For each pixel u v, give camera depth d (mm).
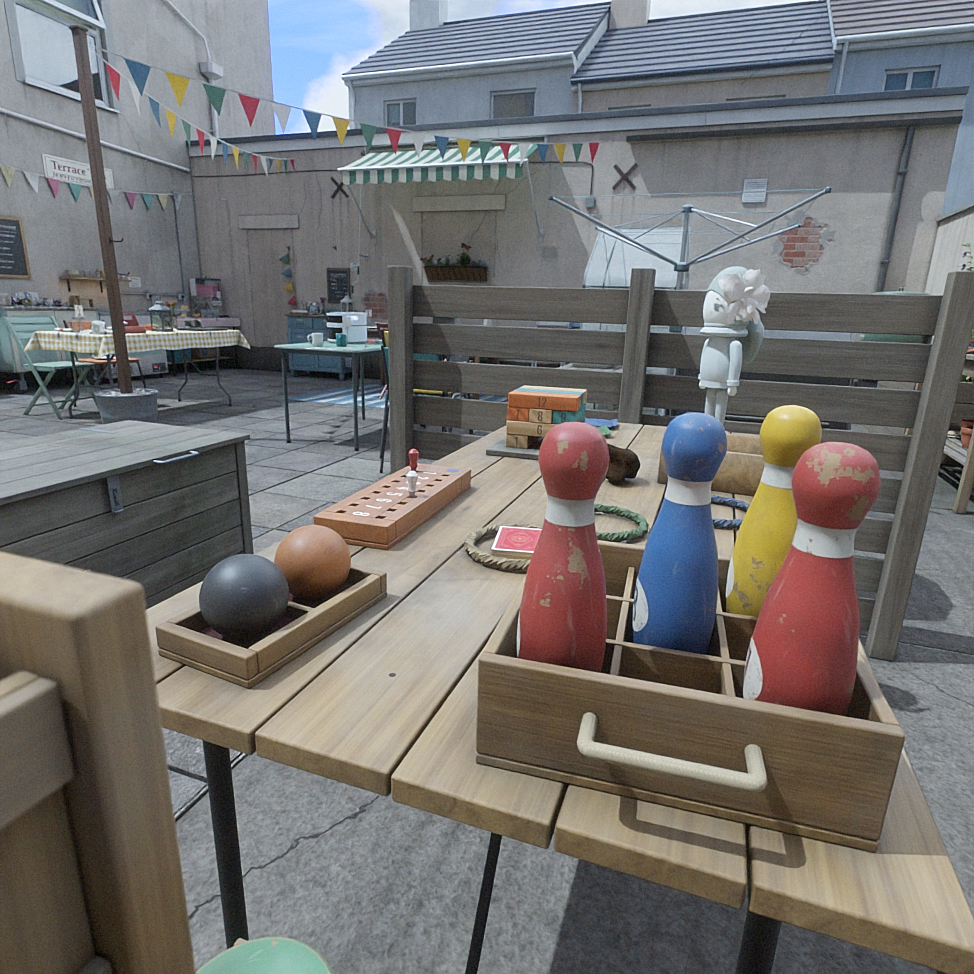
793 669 385
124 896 187
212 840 1266
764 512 529
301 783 1423
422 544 849
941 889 359
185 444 2079
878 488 361
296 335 8718
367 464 4235
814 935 1112
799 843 387
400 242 8332
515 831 407
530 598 431
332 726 481
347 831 1299
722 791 398
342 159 8315
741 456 1109
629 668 487
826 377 2066
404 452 2412
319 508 3311
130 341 5124
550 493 416
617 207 7320
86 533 1732
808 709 386
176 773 1442
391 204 8242
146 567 1937
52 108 7226
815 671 380
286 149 8527
